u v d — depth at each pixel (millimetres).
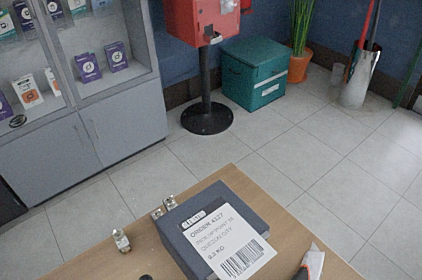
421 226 1264
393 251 1182
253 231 355
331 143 1724
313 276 361
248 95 1891
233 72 1852
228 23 1399
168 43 1688
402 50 1797
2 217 1224
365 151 1664
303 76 2321
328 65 2389
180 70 1868
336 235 1265
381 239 1232
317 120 1893
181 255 334
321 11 2184
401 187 1450
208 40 1324
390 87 2006
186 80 1952
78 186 1514
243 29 2021
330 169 1567
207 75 1678
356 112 1955
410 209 1342
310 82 2259
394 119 1892
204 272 318
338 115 1932
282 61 1847
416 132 1785
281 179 1526
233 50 1848
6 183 1206
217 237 350
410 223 1282
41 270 1150
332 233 1274
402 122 1867
